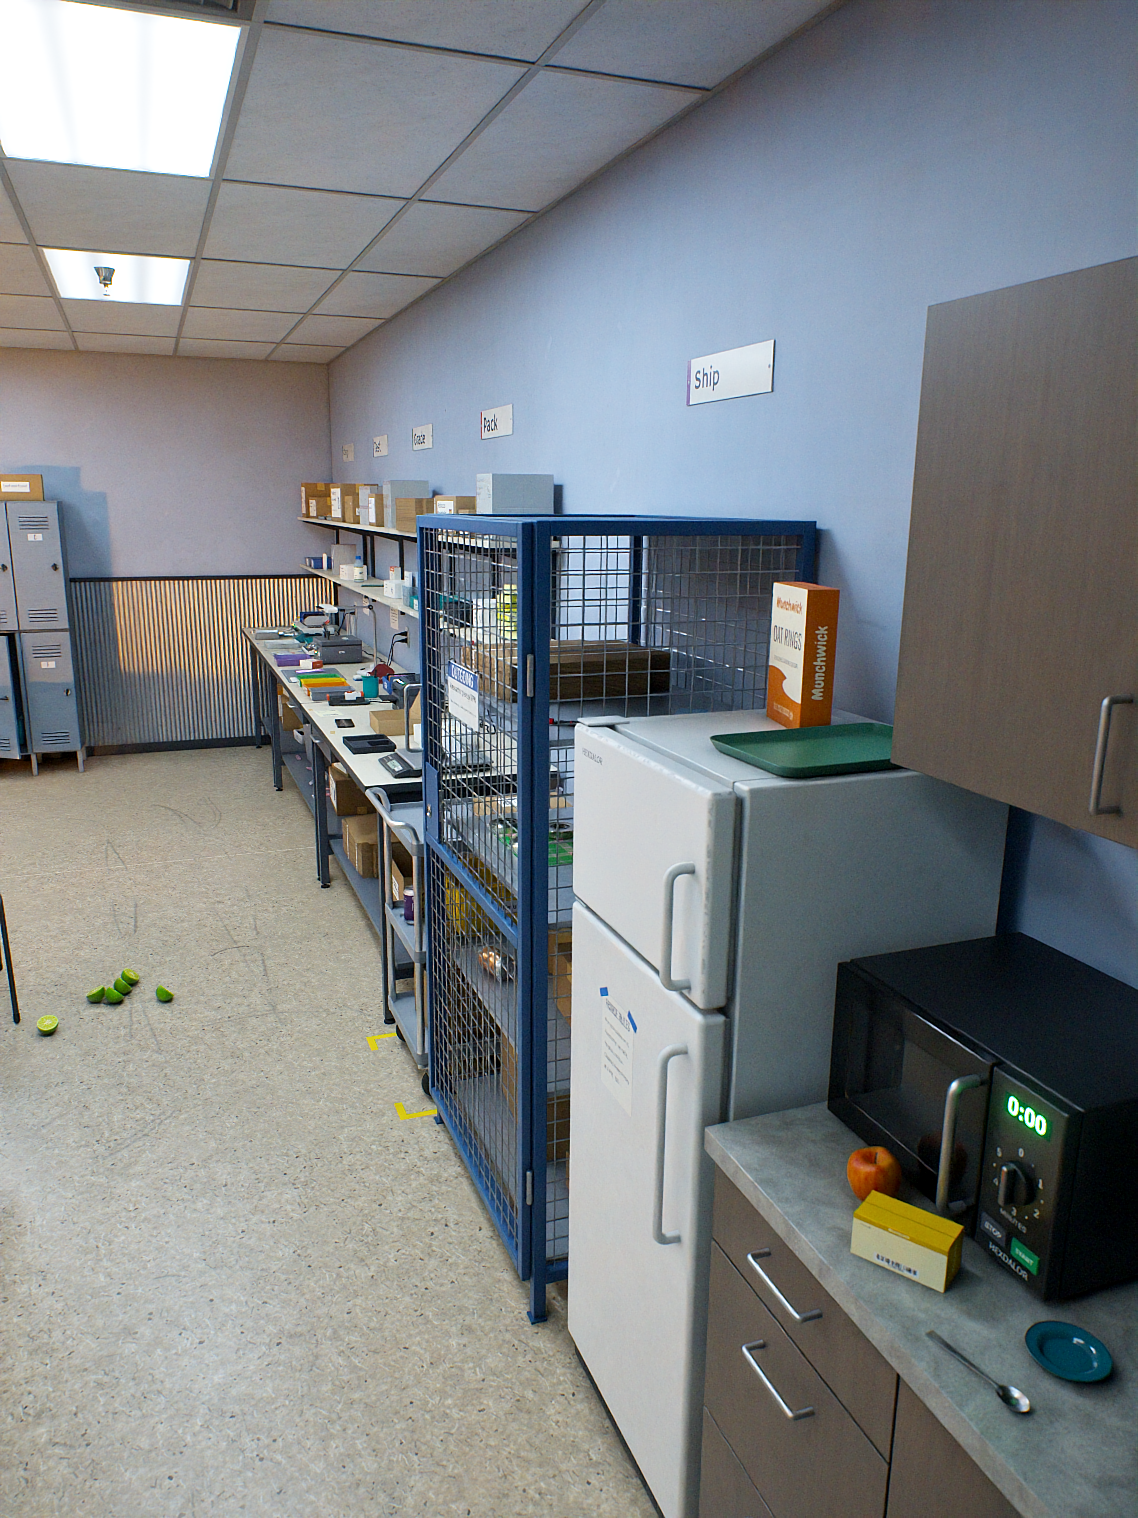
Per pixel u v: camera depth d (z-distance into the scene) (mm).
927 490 1507
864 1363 1341
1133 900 1646
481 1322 2512
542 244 3736
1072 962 1637
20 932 4727
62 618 7192
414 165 3197
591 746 2001
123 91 2625
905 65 1977
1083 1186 1264
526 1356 2413
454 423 4926
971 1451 1137
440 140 2972
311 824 6327
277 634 7420
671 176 2836
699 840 1624
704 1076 1693
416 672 6011
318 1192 2977
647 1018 1855
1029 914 1848
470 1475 2118
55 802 6732
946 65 1880
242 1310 2542
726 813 1599
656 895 1783
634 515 3089
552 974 3030
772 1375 1562
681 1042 1735
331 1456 2157
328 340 6772
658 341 2976
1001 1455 1098
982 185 1823
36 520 7008
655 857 1775
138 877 5422
